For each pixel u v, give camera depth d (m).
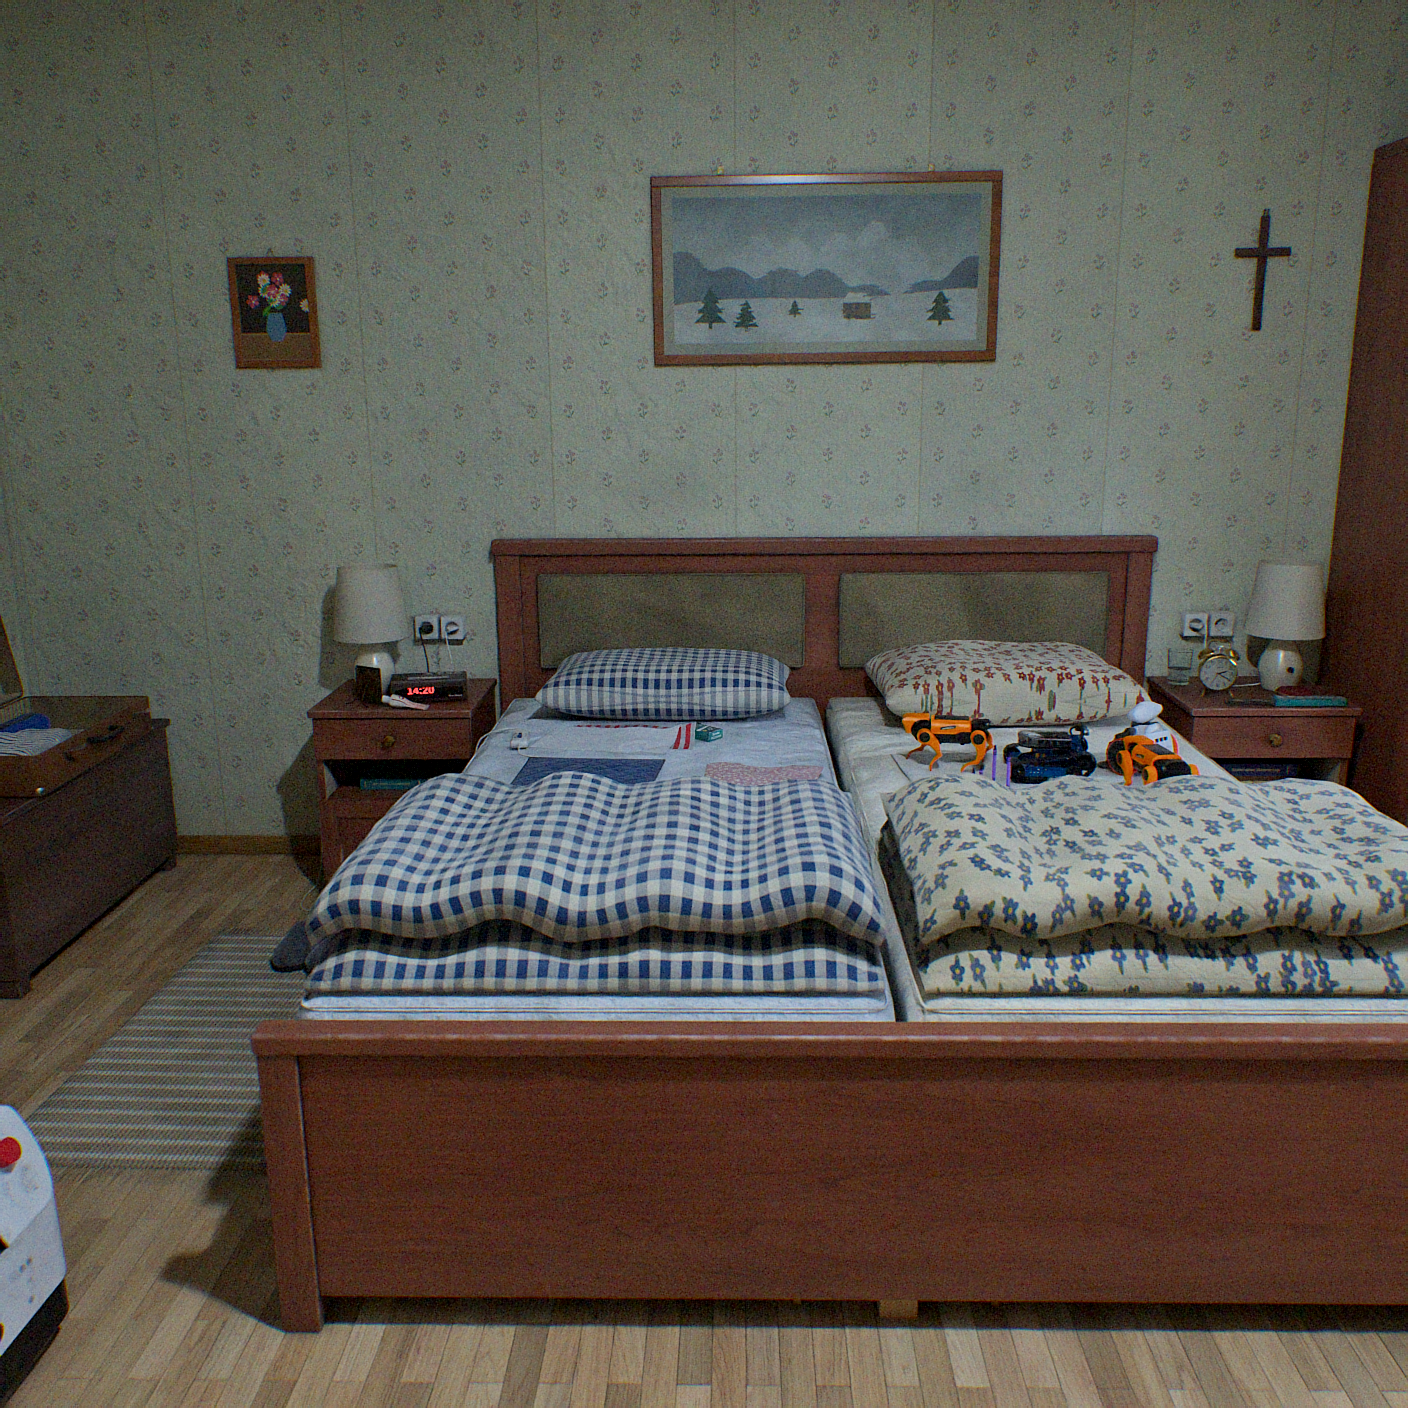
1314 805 2.260
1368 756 3.543
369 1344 1.972
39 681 3.943
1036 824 2.174
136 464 3.781
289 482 3.784
